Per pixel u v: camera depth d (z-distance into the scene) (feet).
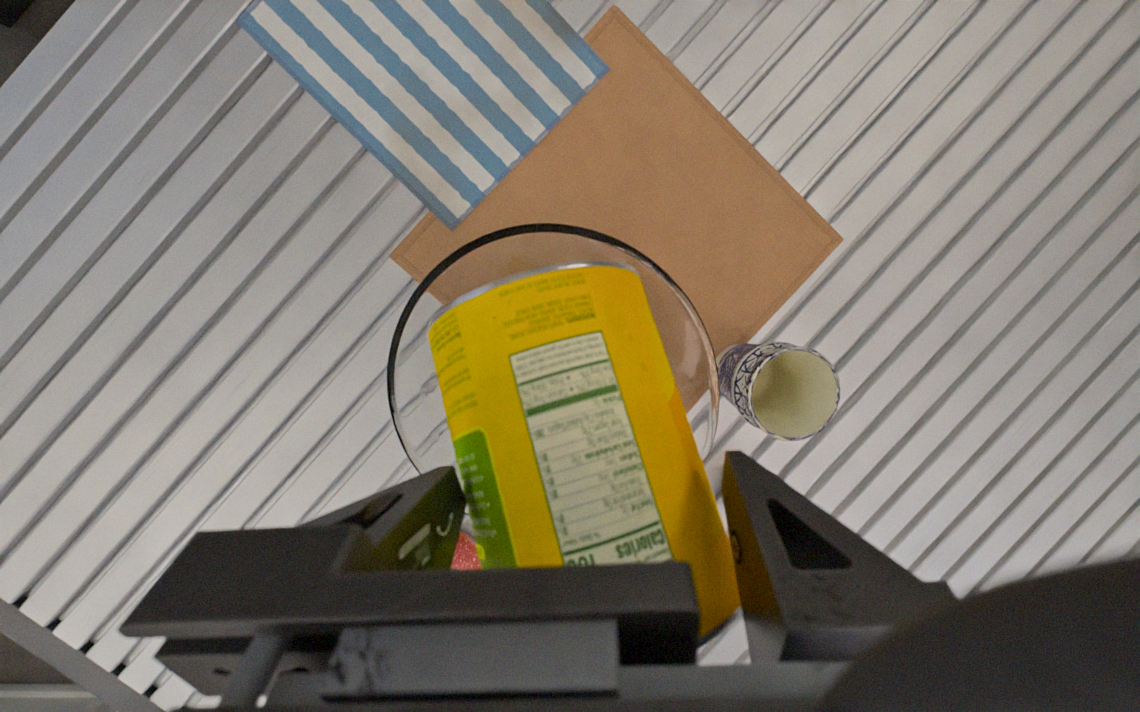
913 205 1.471
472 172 1.361
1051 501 1.603
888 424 1.534
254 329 1.369
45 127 1.279
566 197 1.391
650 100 1.382
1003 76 1.452
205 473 1.395
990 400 1.556
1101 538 1.651
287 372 1.385
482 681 0.194
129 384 1.357
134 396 1.361
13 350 1.347
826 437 1.523
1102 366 1.588
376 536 0.284
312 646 0.237
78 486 1.373
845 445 1.530
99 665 1.436
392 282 1.382
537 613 0.207
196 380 1.369
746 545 0.344
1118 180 1.511
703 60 1.385
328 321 1.417
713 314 1.456
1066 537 1.631
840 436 1.526
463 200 1.367
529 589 0.217
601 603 0.208
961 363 1.532
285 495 1.418
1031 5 1.452
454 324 0.419
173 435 1.383
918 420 1.575
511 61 1.343
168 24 1.280
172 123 1.300
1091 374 1.598
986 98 1.495
